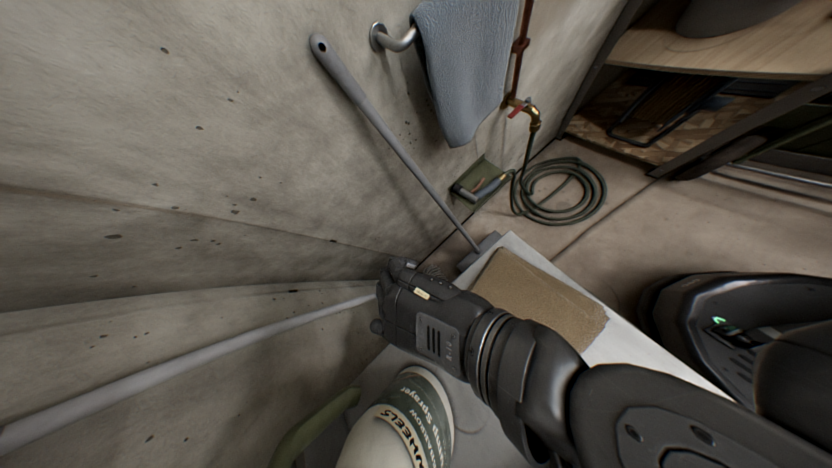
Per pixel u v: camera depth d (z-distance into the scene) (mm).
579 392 103
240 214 403
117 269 362
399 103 451
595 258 1092
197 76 266
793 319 740
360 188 554
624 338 356
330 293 749
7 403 302
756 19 757
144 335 380
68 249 320
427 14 296
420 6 295
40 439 298
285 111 333
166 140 288
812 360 95
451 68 364
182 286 441
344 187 515
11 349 324
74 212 297
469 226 1378
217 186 350
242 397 402
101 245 332
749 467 83
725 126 1038
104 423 319
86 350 345
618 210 1125
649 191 1113
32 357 325
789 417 90
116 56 238
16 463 287
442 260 1373
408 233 959
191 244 392
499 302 408
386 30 343
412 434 288
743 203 1016
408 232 952
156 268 390
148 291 412
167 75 256
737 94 1061
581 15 660
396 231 866
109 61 238
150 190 313
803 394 91
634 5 761
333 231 606
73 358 337
